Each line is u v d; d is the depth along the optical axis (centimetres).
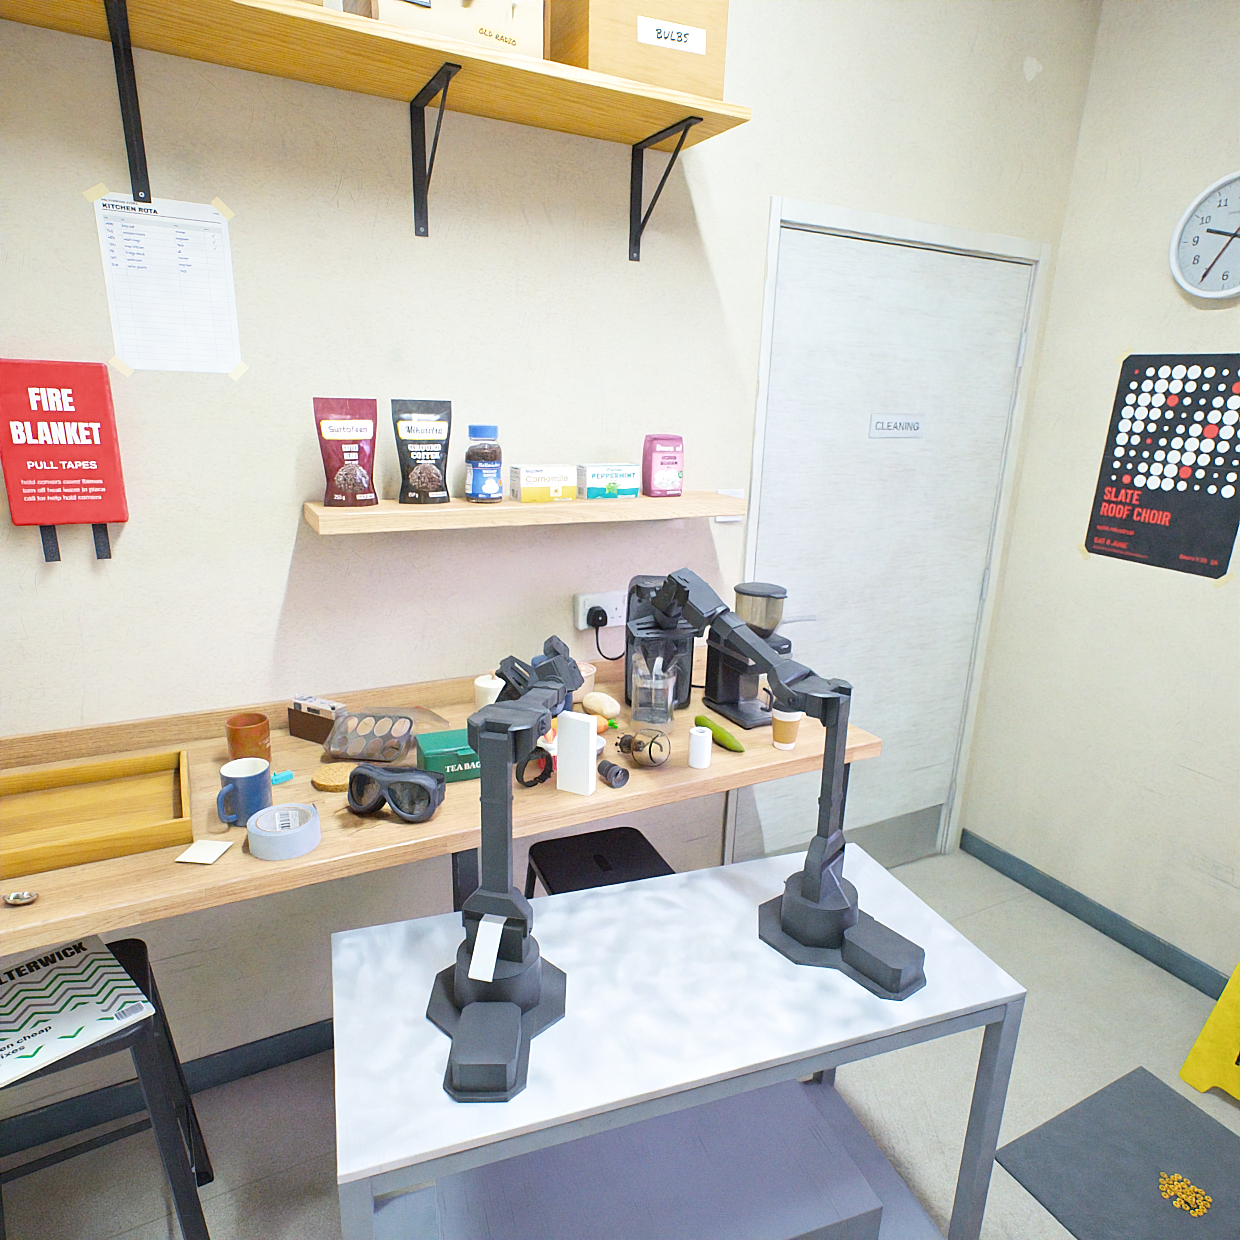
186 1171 140.0
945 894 289.5
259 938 196.5
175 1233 166.2
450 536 192.6
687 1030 121.5
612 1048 117.7
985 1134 139.4
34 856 126.5
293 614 180.6
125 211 148.3
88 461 152.3
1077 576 266.4
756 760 176.3
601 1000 126.9
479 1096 107.7
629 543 215.5
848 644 262.9
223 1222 168.5
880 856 298.7
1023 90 236.6
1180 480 235.9
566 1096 109.3
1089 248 251.8
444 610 196.7
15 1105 180.6
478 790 158.8
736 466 224.8
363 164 163.9
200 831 140.8
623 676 223.3
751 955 138.4
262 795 142.7
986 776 306.2
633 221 192.4
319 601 182.5
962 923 273.6
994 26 226.0
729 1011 125.6
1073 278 257.1
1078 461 261.9
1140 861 258.4
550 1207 146.5
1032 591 281.2
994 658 297.6
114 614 164.4
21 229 142.5
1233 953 237.7
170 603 168.6
